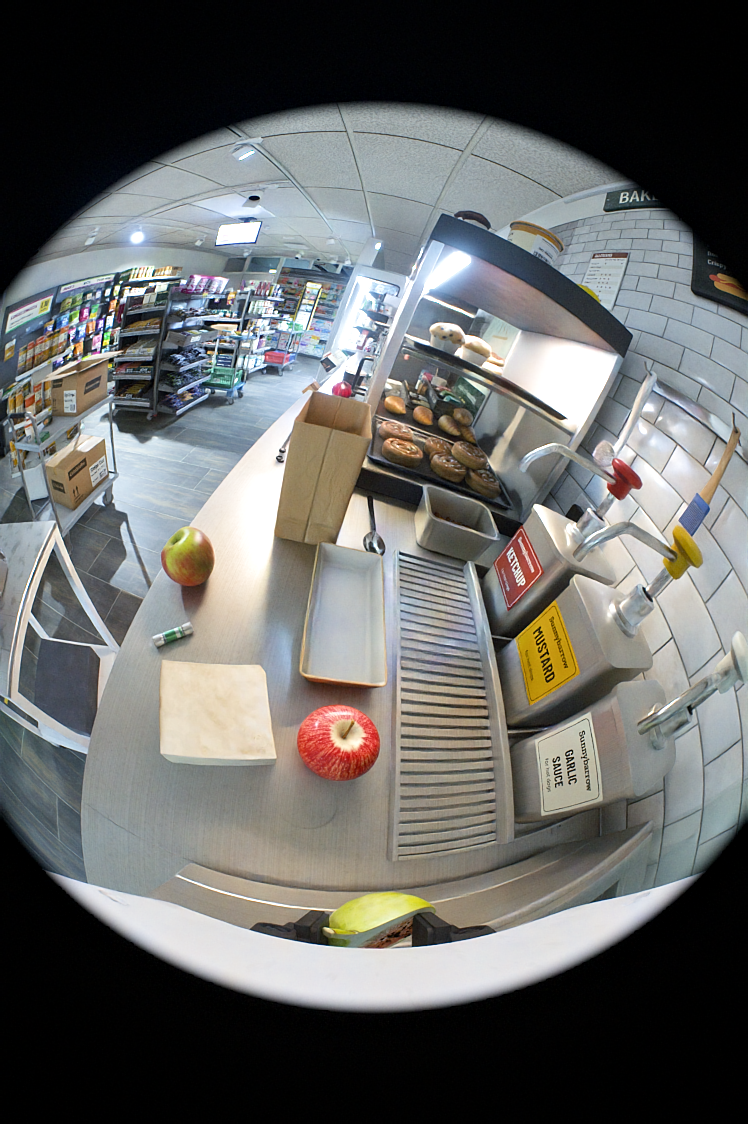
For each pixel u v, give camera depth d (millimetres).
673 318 195
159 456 1965
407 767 269
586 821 235
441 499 599
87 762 140
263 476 563
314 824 208
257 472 566
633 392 393
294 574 425
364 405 473
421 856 191
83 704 532
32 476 1016
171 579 345
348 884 160
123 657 249
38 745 385
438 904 105
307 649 337
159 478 1798
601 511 336
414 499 648
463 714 333
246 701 244
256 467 577
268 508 503
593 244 324
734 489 170
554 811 188
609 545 460
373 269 2180
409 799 250
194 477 1925
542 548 369
